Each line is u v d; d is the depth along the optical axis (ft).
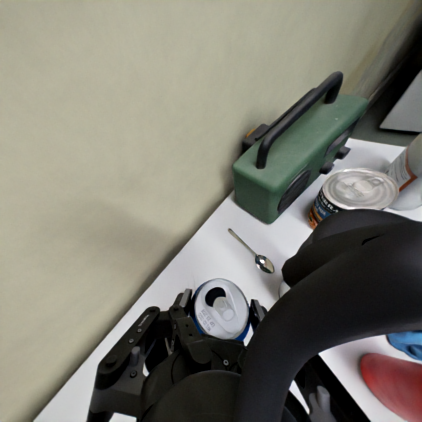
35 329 0.968
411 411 0.753
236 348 0.431
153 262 1.394
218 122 1.192
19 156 0.624
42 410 1.309
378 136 4.534
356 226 0.481
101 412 0.354
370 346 1.038
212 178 1.442
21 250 0.750
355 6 1.838
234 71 1.102
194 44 0.860
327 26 1.649
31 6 0.540
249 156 1.194
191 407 0.234
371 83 3.925
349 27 1.958
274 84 1.470
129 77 0.728
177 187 1.189
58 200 0.745
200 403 0.235
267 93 1.456
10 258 0.742
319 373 0.408
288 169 1.077
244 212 1.558
